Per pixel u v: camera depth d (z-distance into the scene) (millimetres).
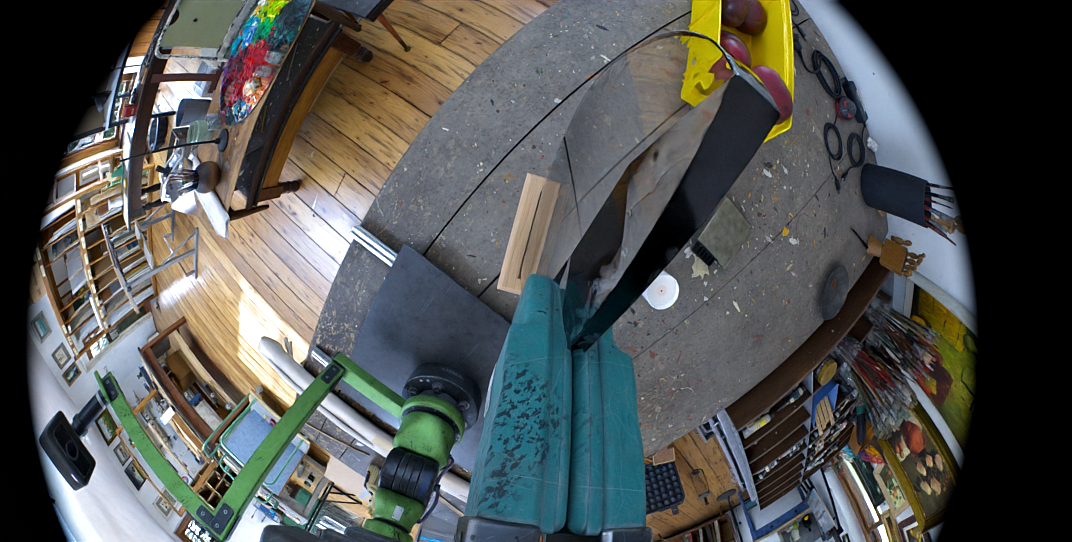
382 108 836
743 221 297
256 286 1433
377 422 718
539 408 52
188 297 1645
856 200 170
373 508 759
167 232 1205
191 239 1248
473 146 337
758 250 333
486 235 412
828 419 410
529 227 218
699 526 2347
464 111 307
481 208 389
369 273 471
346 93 779
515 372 56
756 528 1861
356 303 511
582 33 209
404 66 719
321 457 2636
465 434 638
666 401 543
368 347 533
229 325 1716
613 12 172
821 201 227
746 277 366
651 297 371
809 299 342
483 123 316
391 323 492
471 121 315
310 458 2521
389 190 384
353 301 509
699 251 351
